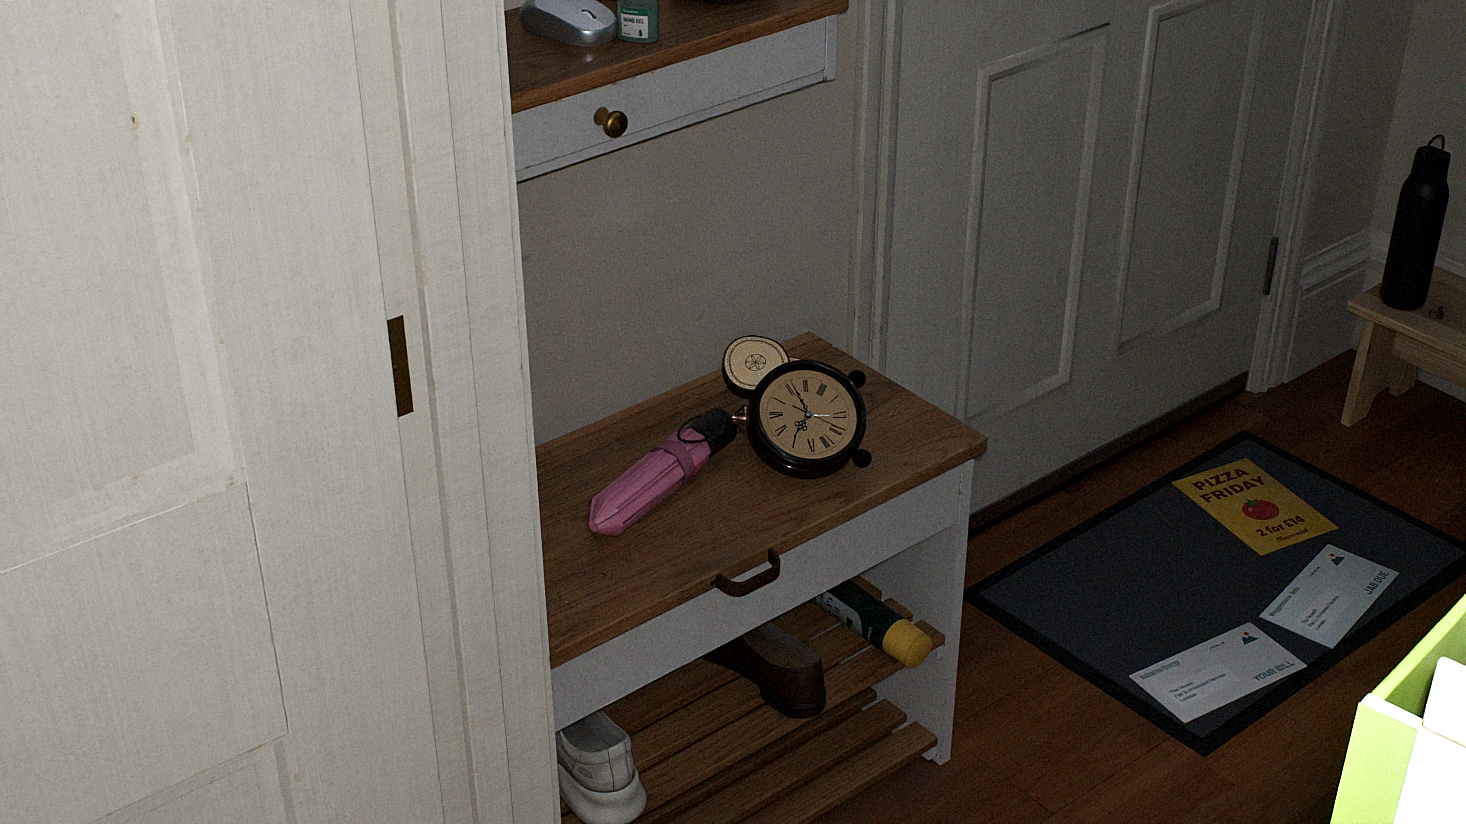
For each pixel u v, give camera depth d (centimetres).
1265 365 315.7
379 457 124.9
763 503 205.2
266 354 116.0
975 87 240.6
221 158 108.4
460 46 120.9
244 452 118.2
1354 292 322.5
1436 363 302.5
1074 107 255.4
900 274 246.9
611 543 199.1
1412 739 37.7
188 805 129.7
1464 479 296.8
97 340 110.1
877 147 231.2
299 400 119.0
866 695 247.7
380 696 134.3
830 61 197.1
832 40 196.0
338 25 109.3
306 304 116.2
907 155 237.8
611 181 208.4
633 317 219.3
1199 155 279.2
